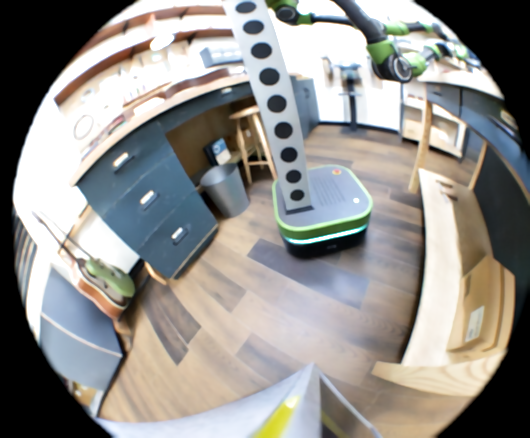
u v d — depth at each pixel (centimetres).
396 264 68.1
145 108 74.6
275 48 26.4
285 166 56.9
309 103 183.7
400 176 109.7
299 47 137.2
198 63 87.3
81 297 51.9
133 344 64.5
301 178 60.9
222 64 101.6
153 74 62.7
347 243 75.1
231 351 60.7
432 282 38.3
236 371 53.5
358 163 134.0
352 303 63.7
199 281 91.5
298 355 54.7
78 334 26.3
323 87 179.4
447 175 95.3
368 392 34.1
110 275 67.1
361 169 126.8
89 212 61.8
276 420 8.3
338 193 75.0
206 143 131.5
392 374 25.7
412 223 79.5
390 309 55.5
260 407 16.2
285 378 48.5
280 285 79.2
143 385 43.3
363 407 29.5
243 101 124.5
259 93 37.3
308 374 28.3
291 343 59.0
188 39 60.8
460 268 34.7
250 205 127.9
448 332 23.9
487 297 12.1
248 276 86.9
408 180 104.3
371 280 67.7
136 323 76.3
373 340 49.6
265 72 32.4
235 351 60.5
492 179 26.2
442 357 19.4
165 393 42.5
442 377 7.6
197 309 78.9
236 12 14.6
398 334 46.7
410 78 19.7
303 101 171.0
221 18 62.7
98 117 45.0
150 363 55.8
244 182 155.1
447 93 18.6
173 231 80.3
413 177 87.2
